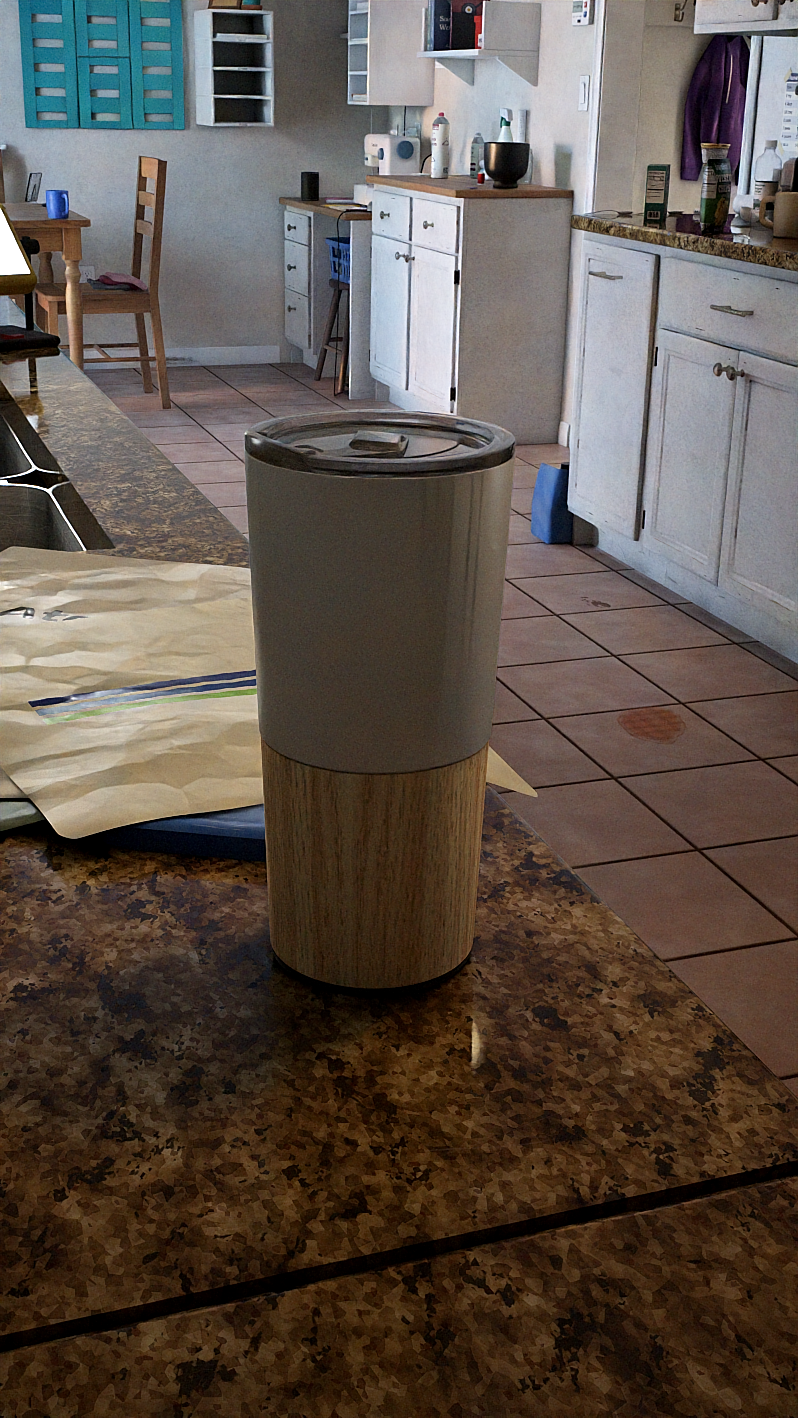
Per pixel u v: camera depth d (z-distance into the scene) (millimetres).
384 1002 552
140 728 750
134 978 564
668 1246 438
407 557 493
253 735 739
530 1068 517
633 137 5488
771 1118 494
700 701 3444
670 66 5863
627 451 4184
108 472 1302
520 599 4107
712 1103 501
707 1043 532
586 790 2984
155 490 1247
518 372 5830
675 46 5844
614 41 5352
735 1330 408
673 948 2436
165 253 7252
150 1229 440
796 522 3476
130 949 583
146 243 7210
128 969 569
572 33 5554
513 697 3437
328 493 487
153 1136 479
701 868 2691
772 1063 2150
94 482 1268
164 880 634
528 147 5621
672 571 4196
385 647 504
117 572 1027
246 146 7212
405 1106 496
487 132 6324
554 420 5943
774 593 3582
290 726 526
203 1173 463
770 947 2445
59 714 789
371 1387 388
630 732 3262
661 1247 437
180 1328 405
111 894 622
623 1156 475
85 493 1234
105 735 748
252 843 649
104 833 662
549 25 5716
